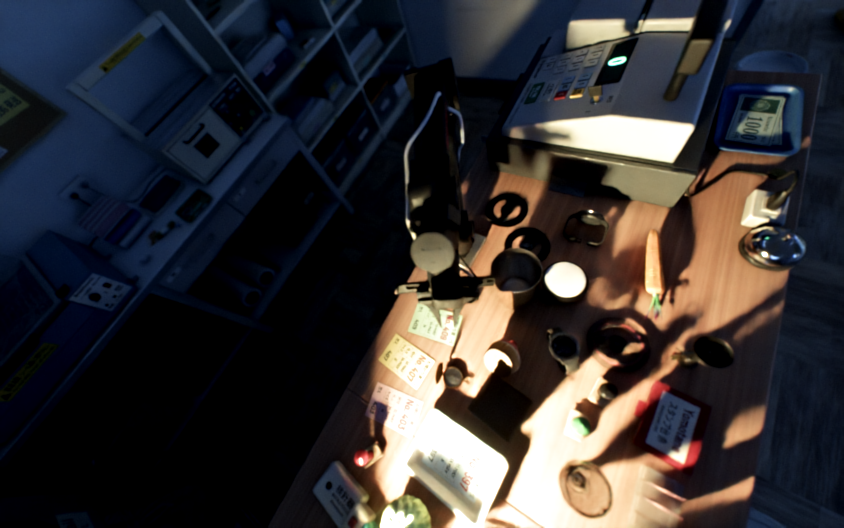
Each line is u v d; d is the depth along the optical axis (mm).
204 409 1786
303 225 1900
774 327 525
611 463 506
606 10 686
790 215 594
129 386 1453
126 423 1366
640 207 684
